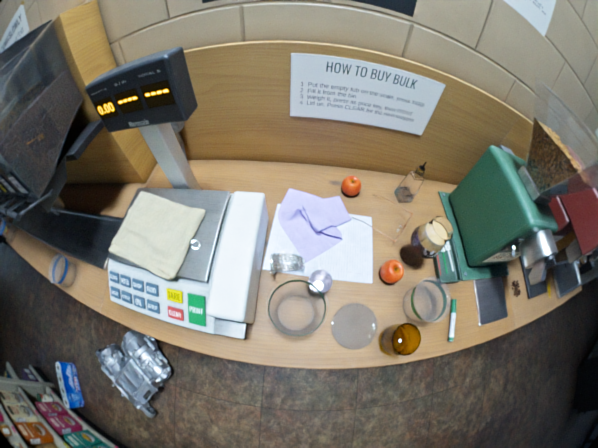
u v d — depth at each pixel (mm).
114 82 226
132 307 399
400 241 589
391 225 617
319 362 413
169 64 228
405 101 475
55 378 552
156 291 398
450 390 926
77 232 525
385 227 612
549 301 435
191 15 301
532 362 849
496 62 296
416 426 805
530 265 328
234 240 429
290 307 482
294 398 976
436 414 834
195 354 1074
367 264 548
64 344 806
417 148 614
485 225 469
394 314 475
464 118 472
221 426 816
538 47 173
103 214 582
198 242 437
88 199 615
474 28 247
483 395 830
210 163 722
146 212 455
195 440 714
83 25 163
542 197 302
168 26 312
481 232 485
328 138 627
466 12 220
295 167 723
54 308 947
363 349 429
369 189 688
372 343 437
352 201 657
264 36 376
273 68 437
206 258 422
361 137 610
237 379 1020
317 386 1025
